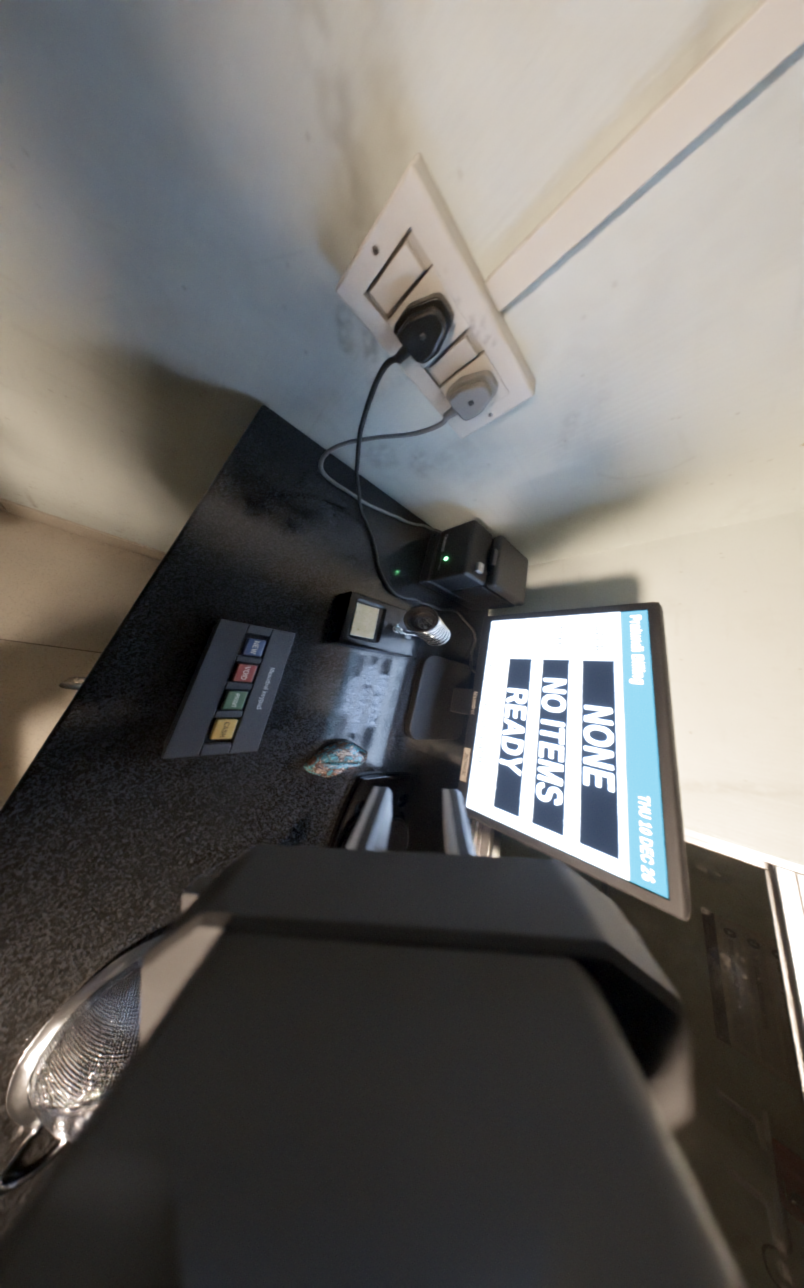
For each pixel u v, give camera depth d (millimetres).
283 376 330
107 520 773
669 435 334
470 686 619
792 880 324
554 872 78
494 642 496
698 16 136
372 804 129
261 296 262
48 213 230
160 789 261
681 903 256
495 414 314
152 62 165
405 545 521
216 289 262
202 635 295
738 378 272
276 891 73
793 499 397
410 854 85
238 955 60
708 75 144
